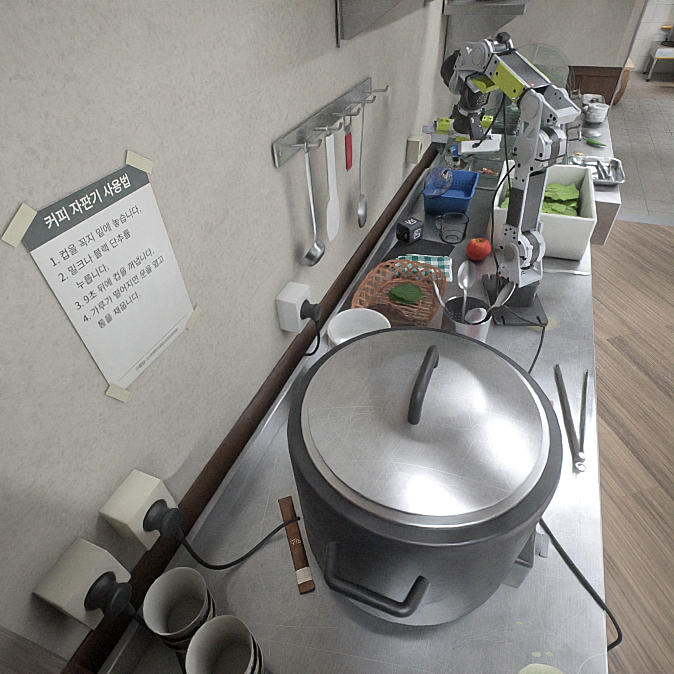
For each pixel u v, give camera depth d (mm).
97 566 456
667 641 1280
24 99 329
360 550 453
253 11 552
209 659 514
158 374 539
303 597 637
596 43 2595
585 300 1128
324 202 896
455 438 453
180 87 468
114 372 470
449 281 1214
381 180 1235
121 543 546
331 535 480
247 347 733
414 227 1329
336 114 818
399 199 1464
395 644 590
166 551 637
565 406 861
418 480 434
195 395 623
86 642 521
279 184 710
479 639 591
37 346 383
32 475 407
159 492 527
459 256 1308
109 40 381
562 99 858
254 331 743
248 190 631
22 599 428
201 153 522
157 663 584
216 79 517
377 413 479
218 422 700
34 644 365
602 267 2724
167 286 516
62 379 414
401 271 1205
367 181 1122
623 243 2924
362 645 591
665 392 1969
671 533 1509
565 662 568
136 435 527
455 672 565
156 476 581
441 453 445
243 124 585
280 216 737
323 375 557
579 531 692
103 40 376
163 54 438
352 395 507
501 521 423
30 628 445
